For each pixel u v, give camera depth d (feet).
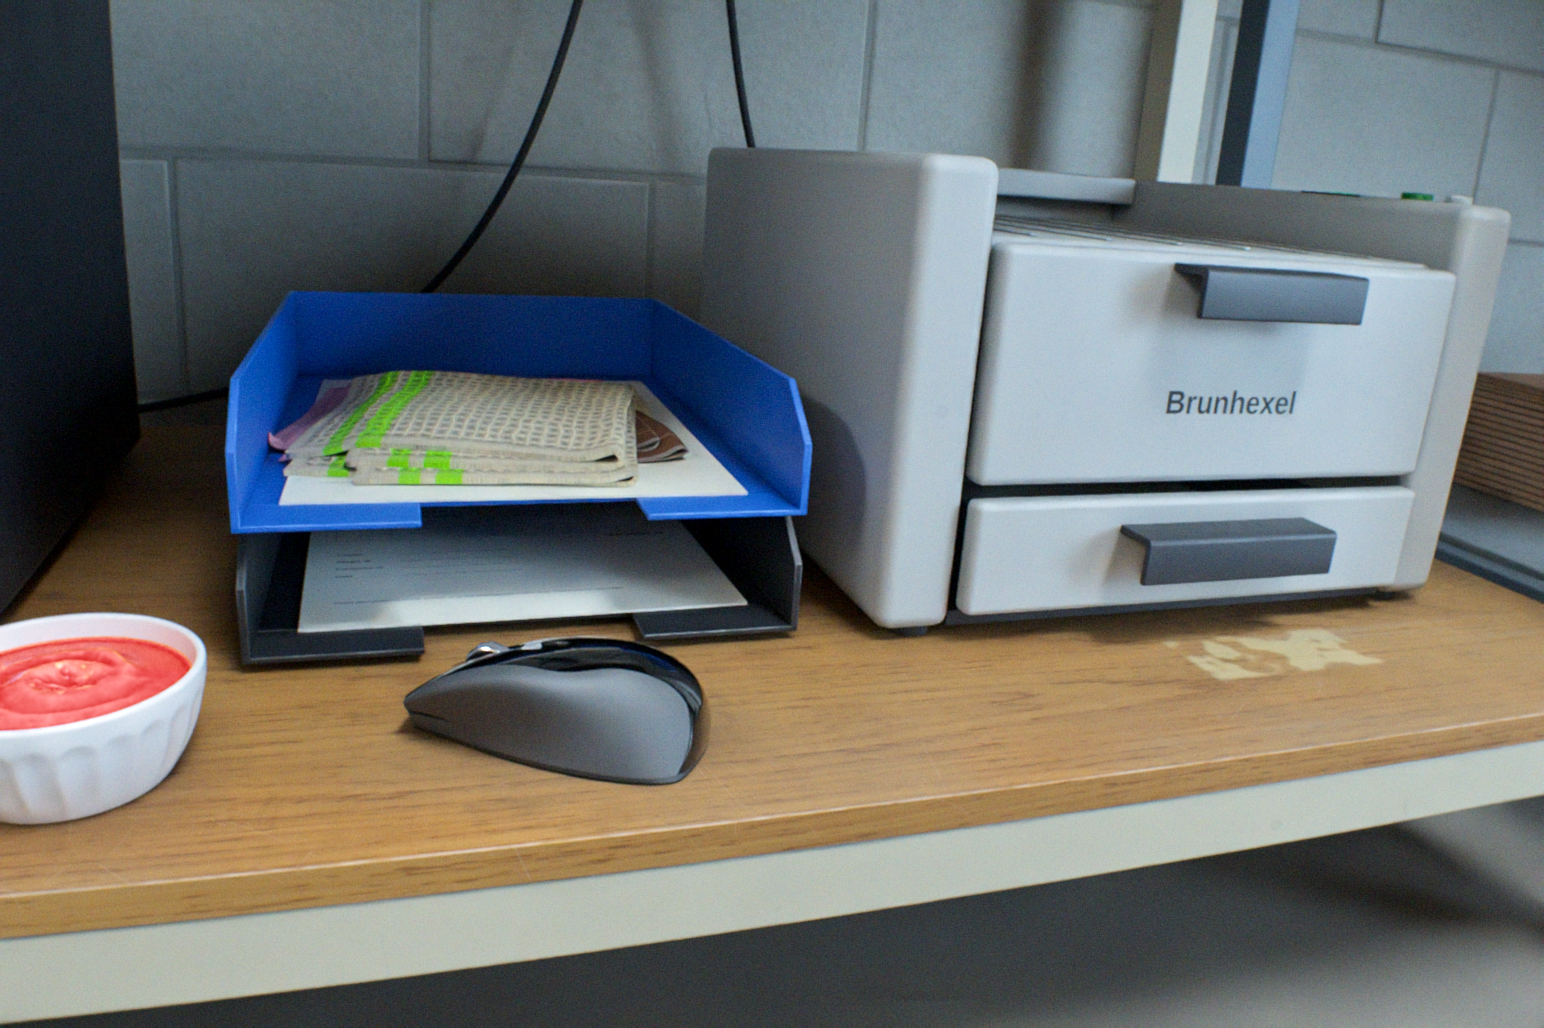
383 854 1.207
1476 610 2.181
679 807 1.340
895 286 1.728
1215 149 3.935
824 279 2.009
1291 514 1.985
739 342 2.509
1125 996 2.015
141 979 1.158
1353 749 1.615
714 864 1.334
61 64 1.946
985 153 3.677
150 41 2.871
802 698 1.638
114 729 1.180
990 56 3.582
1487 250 1.989
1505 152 4.341
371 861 1.195
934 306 1.689
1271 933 2.211
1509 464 3.465
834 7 3.389
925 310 1.687
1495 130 4.294
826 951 2.091
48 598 1.783
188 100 2.942
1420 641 2.003
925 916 2.210
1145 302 1.776
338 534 2.085
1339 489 2.035
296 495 1.655
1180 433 1.873
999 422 1.760
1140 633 1.960
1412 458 2.055
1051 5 3.593
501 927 1.272
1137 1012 1.976
